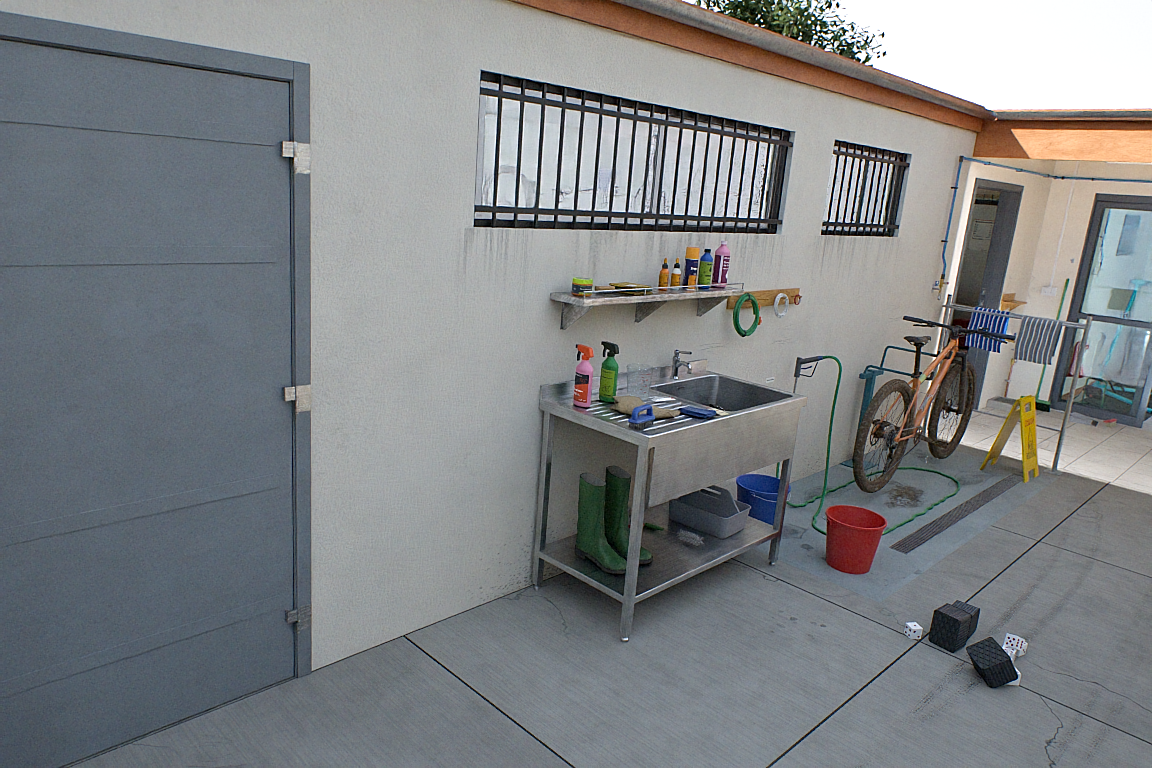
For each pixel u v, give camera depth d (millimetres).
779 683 3117
